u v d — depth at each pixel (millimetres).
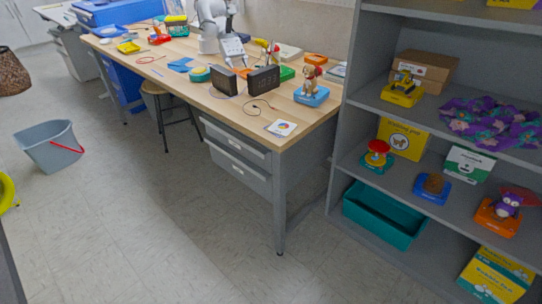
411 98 980
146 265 1442
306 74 1053
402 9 799
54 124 2136
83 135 2400
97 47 1847
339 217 1496
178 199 1783
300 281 1341
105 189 1883
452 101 1008
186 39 1866
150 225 1636
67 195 1856
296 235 1538
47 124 2114
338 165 1284
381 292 1284
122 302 1304
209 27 1190
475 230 990
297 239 1518
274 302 1273
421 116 956
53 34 2975
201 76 1322
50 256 1509
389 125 1279
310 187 1809
